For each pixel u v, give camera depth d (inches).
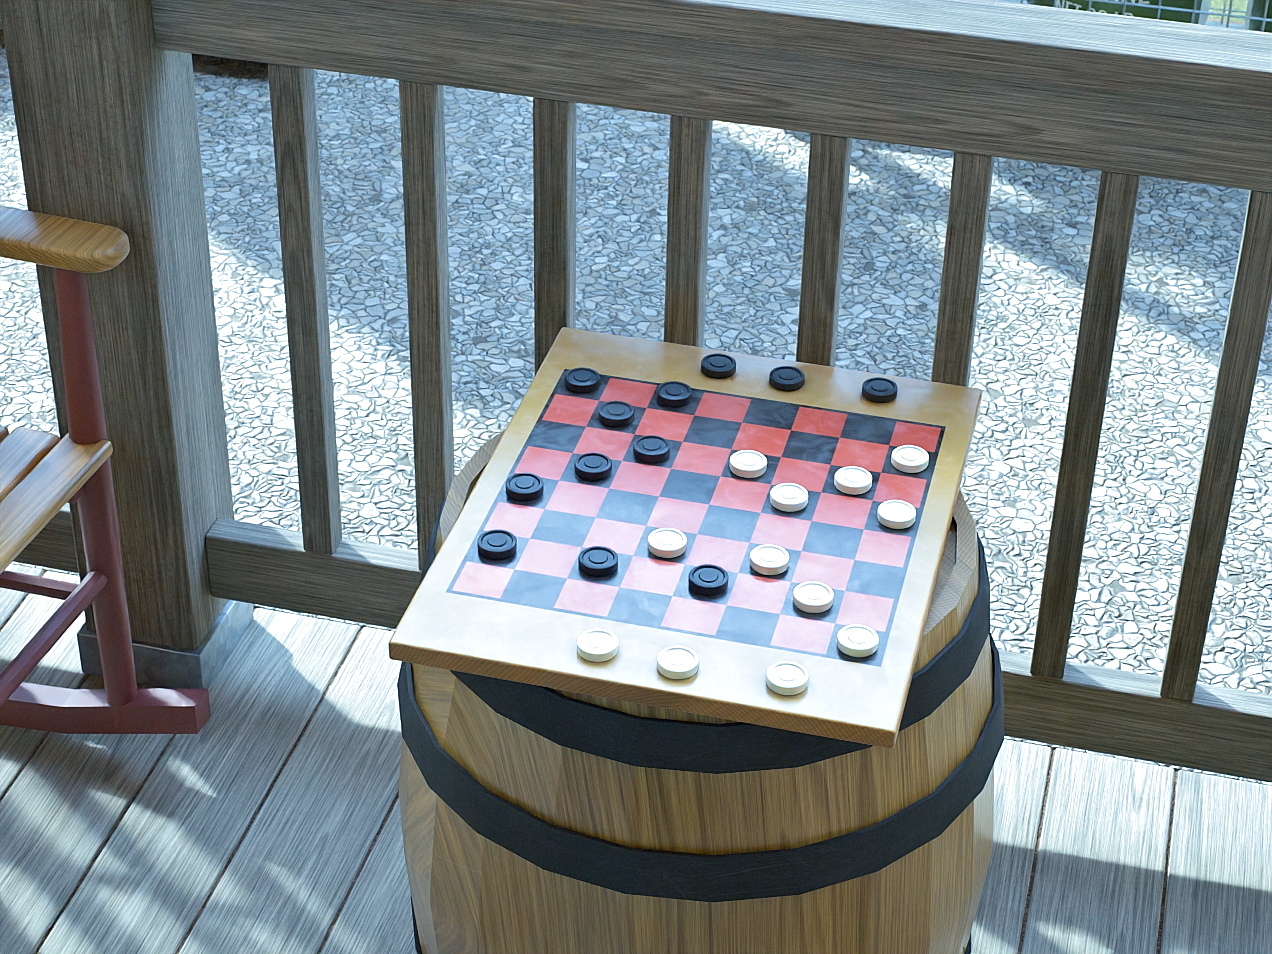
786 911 76.18
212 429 106.62
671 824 74.53
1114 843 102.90
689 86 89.29
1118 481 125.84
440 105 93.49
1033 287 142.67
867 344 136.88
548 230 94.37
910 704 75.16
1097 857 102.17
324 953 96.72
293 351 100.77
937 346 92.85
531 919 78.05
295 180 96.04
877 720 70.57
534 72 90.59
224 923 98.03
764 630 74.02
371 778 105.53
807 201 90.81
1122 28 85.12
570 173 93.23
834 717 70.64
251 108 160.77
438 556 76.90
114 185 95.87
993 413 131.09
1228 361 90.05
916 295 141.62
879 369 134.66
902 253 145.82
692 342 95.56
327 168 153.72
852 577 76.37
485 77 91.23
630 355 87.32
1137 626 115.58
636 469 81.21
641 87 89.81
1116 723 100.59
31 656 95.36
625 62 89.41
